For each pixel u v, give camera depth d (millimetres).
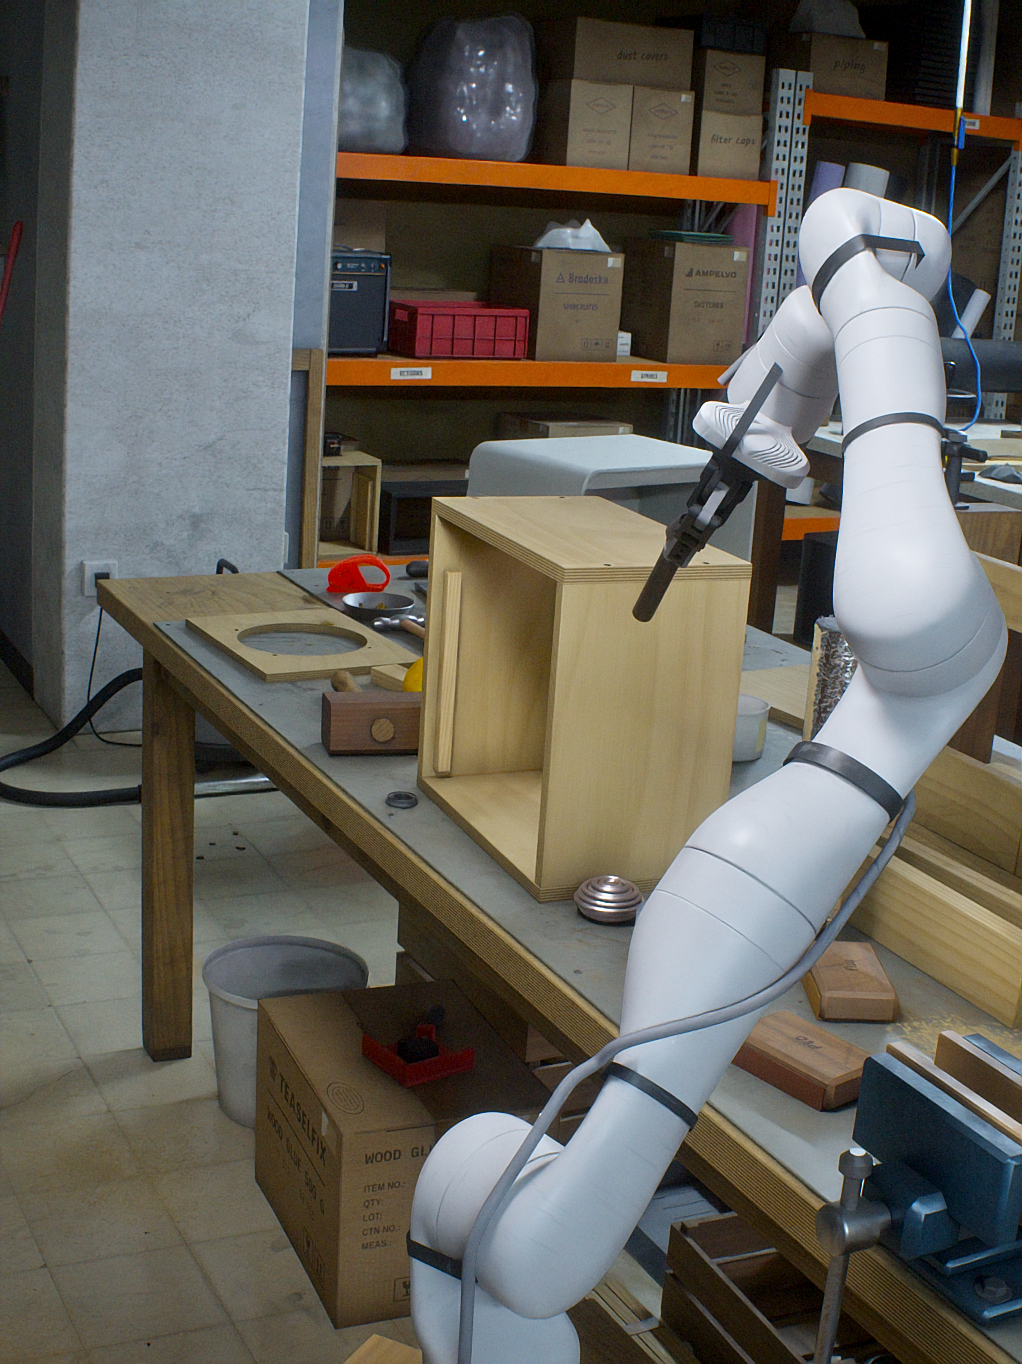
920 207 7243
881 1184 1127
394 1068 2417
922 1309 1133
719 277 6337
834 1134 1327
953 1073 1197
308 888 3824
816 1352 1137
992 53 6584
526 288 6131
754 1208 1434
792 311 1300
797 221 6351
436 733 1993
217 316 4550
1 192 5027
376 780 2035
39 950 3432
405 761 2106
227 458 4667
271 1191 2625
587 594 1652
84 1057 3037
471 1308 983
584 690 1678
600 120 5974
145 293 4453
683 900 1024
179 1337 2311
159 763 2894
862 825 1051
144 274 4438
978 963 1547
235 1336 2324
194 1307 2379
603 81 5962
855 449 1126
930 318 1190
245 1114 2847
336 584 2881
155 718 2870
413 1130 2314
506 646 2001
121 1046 3086
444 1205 1000
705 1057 1006
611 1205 985
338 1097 2363
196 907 3687
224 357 4588
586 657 1669
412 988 2698
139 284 4440
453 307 6248
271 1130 2600
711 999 1004
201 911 3669
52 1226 2536
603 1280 2508
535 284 6078
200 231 4469
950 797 1896
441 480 6338
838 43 6277
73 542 4550
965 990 1565
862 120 6354
